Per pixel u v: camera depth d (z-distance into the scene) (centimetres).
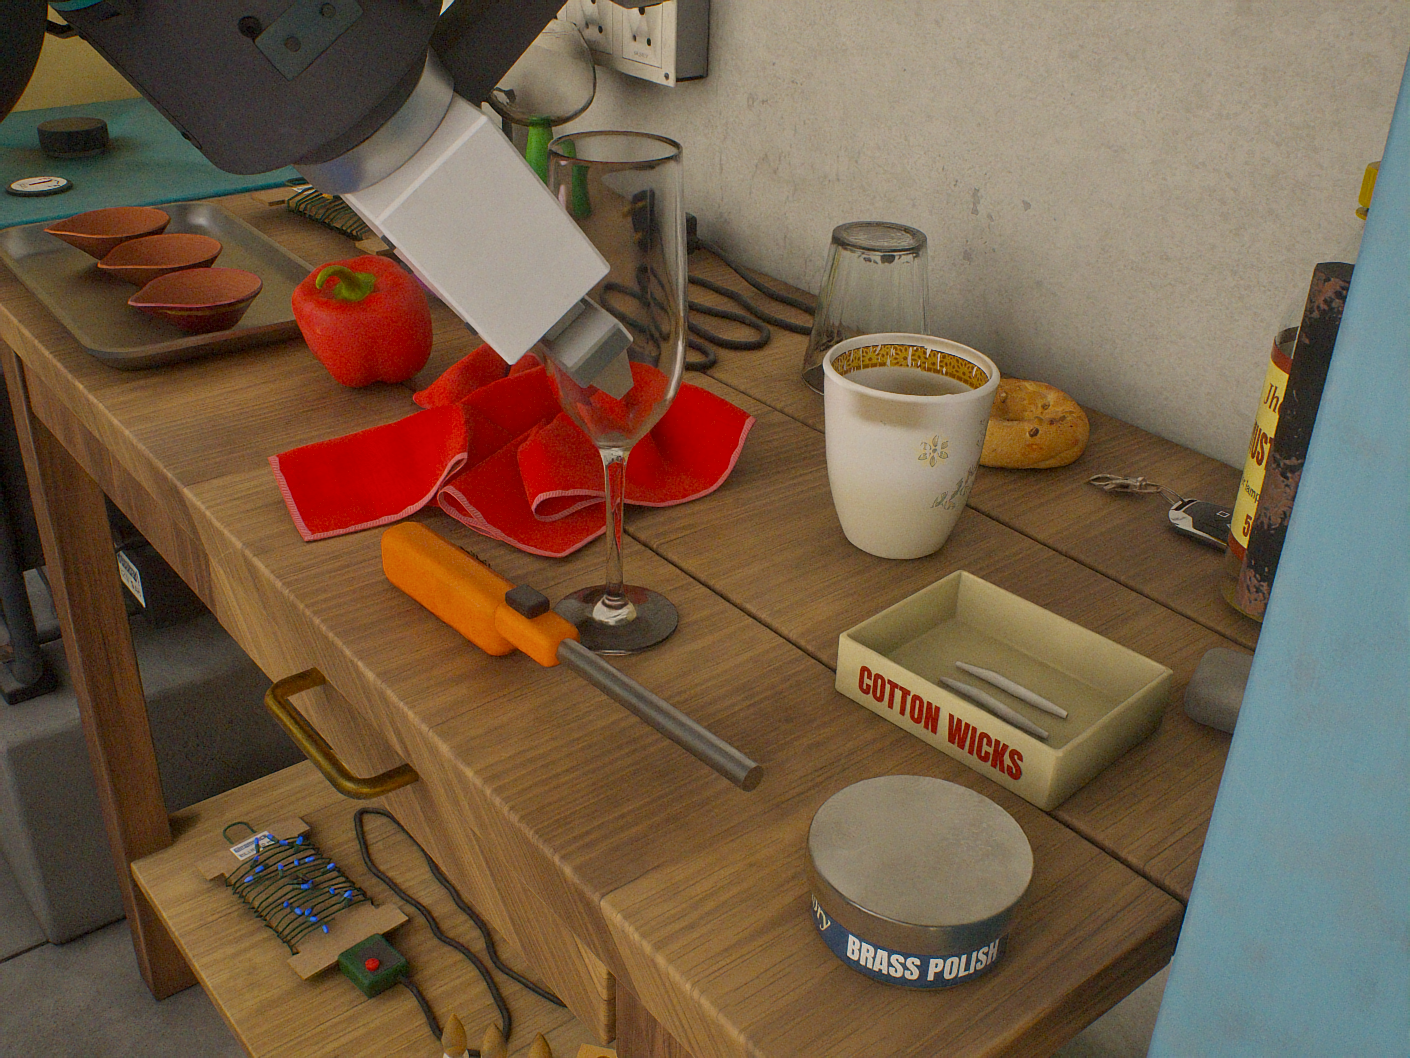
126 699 128.6
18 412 114.6
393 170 45.6
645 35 106.5
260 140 42.1
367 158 45.1
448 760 55.3
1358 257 24.0
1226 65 74.6
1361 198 58.0
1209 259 78.8
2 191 132.9
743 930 47.3
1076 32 81.3
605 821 51.9
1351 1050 28.6
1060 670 60.9
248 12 39.0
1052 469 79.6
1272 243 75.5
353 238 110.1
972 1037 43.5
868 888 44.5
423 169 45.0
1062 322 88.1
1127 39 78.8
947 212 93.0
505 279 48.3
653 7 104.8
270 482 75.1
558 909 51.1
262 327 89.9
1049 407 82.0
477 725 56.8
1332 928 28.2
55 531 118.0
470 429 72.1
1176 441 83.9
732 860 50.3
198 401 84.1
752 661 61.6
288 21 39.7
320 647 63.6
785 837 51.5
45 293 94.1
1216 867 30.1
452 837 65.1
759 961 46.1
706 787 53.9
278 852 134.0
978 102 88.4
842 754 55.9
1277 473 26.6
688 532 71.7
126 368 87.3
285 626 66.7
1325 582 26.2
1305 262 74.3
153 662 150.2
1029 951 46.8
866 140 96.8
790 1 98.8
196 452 78.0
